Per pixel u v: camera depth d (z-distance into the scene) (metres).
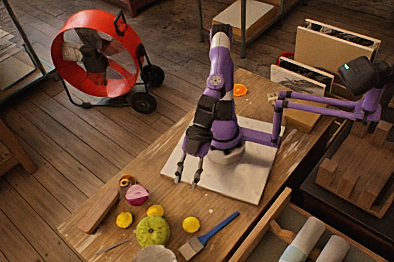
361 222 1.010
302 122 1.228
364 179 1.091
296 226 1.021
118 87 2.797
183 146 0.836
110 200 1.094
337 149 1.198
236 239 1.011
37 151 2.555
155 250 0.908
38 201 2.249
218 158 1.161
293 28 3.341
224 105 1.039
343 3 3.568
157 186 1.166
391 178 0.926
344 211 1.039
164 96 2.841
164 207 1.108
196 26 3.538
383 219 1.010
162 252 0.903
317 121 1.276
